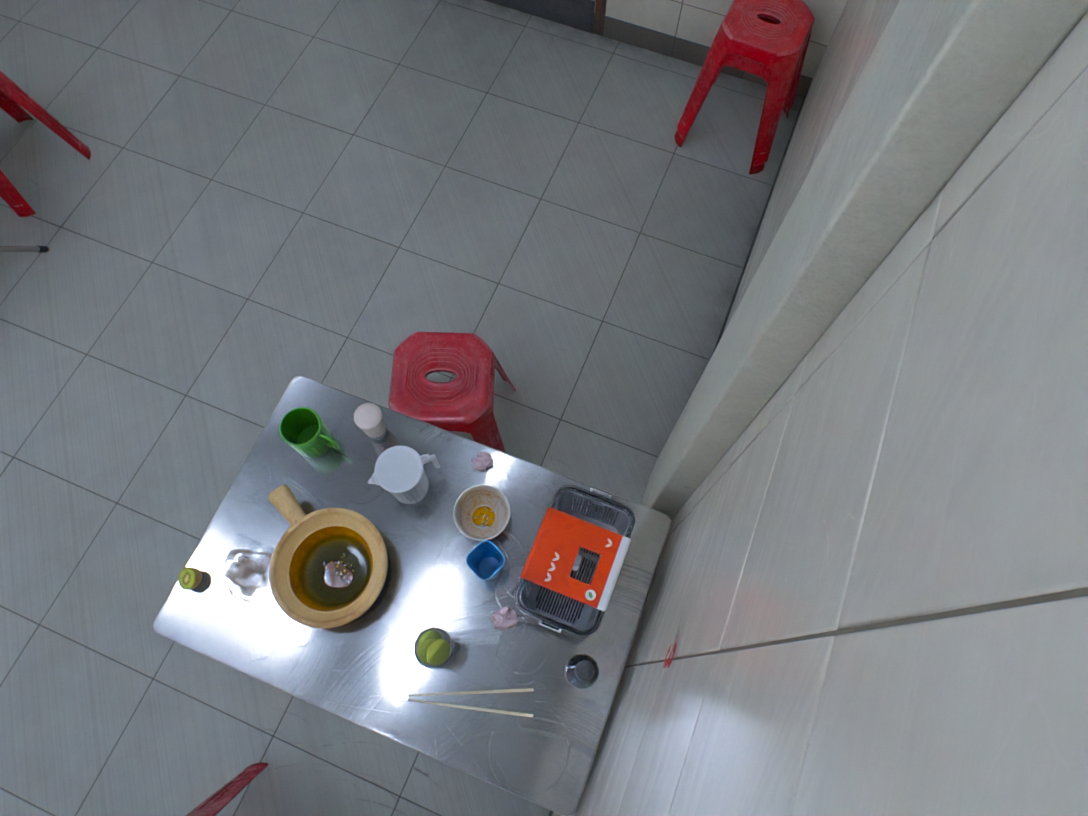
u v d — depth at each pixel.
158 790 1.955
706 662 0.744
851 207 0.604
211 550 1.454
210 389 2.393
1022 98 0.457
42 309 2.499
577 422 2.359
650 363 2.440
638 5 2.798
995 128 0.486
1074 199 0.339
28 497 2.253
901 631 0.346
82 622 2.115
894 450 0.446
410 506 1.490
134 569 2.173
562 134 2.802
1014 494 0.295
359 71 2.913
